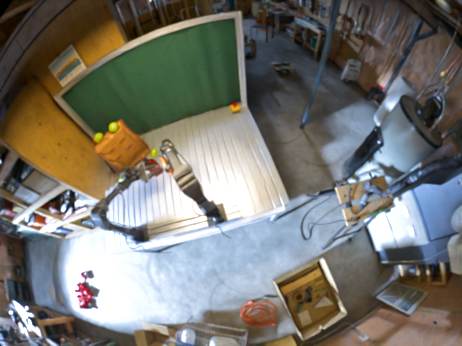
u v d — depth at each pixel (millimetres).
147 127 1335
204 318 1397
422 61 1085
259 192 1099
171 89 1095
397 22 1057
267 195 1078
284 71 2905
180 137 1324
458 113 808
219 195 1093
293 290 1490
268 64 3117
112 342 1048
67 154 829
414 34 905
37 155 506
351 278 1470
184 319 1384
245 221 1020
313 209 1843
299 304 1386
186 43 804
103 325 1206
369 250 1574
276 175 1131
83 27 376
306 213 1825
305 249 1668
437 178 752
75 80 588
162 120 1339
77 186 910
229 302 1476
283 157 2134
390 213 1248
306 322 1311
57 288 1305
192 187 645
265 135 2288
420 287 937
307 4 2584
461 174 436
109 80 780
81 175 981
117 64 715
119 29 560
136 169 871
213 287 1550
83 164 1025
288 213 1844
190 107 1320
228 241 1752
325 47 1139
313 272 1519
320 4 2254
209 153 1227
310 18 2837
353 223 1008
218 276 1600
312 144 2201
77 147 961
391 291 1211
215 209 859
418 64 1197
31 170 532
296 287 1470
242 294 1510
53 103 627
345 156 2106
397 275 1362
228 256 1686
